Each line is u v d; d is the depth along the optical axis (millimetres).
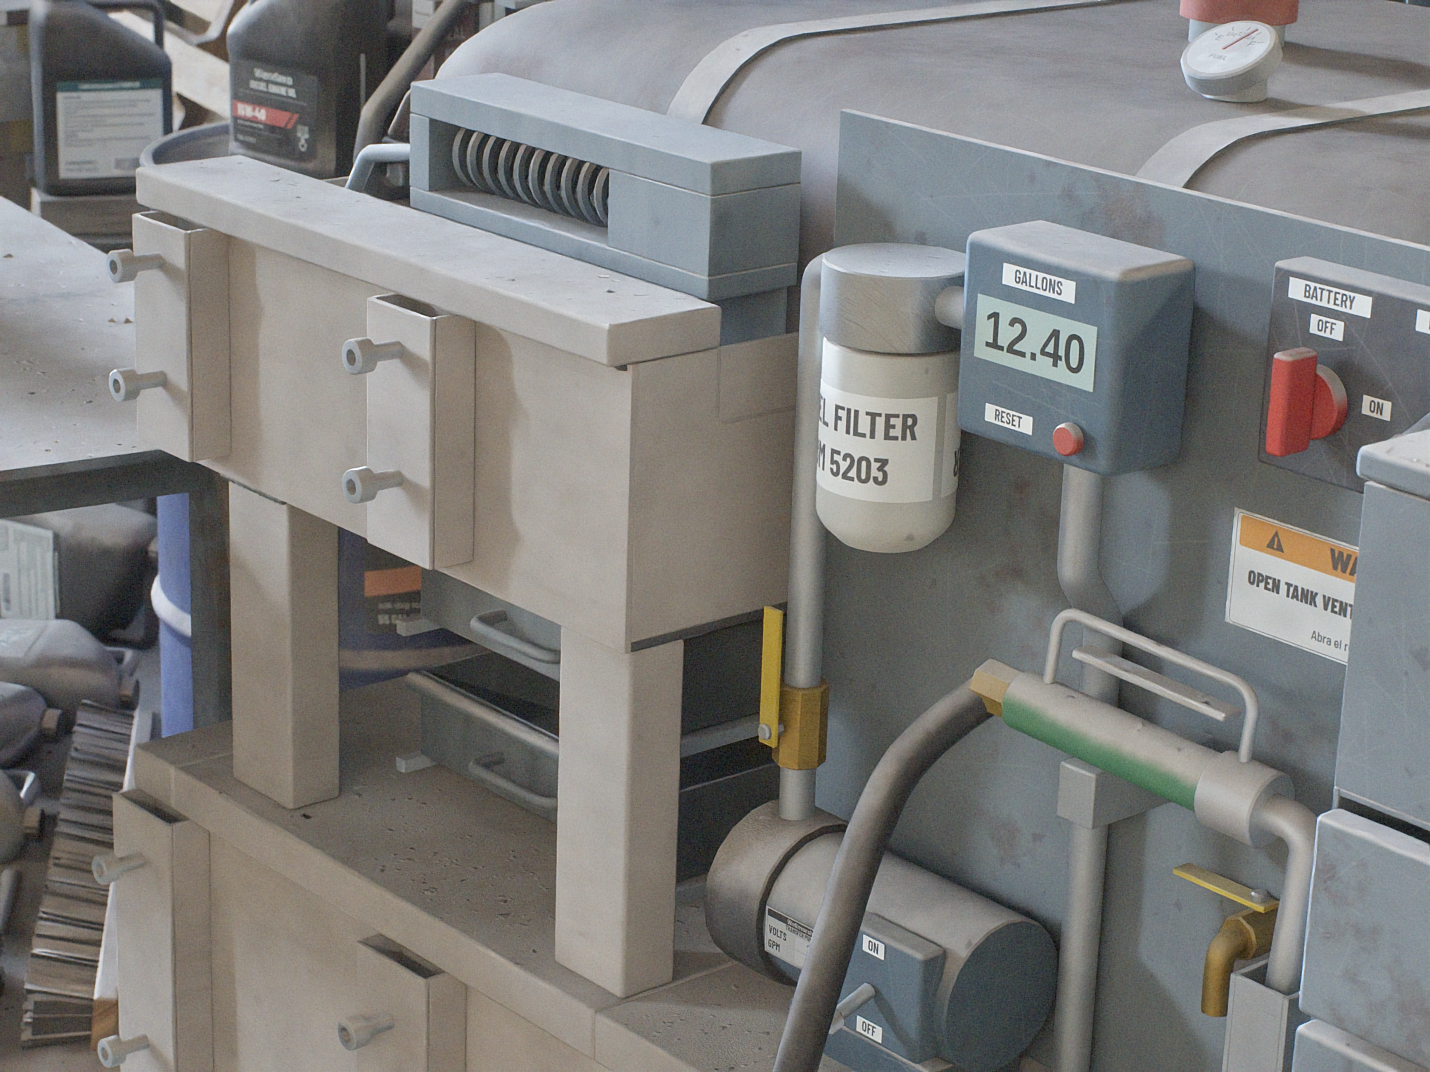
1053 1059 2149
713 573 2220
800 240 2255
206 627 2826
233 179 2491
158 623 4644
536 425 2213
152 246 2484
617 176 2240
